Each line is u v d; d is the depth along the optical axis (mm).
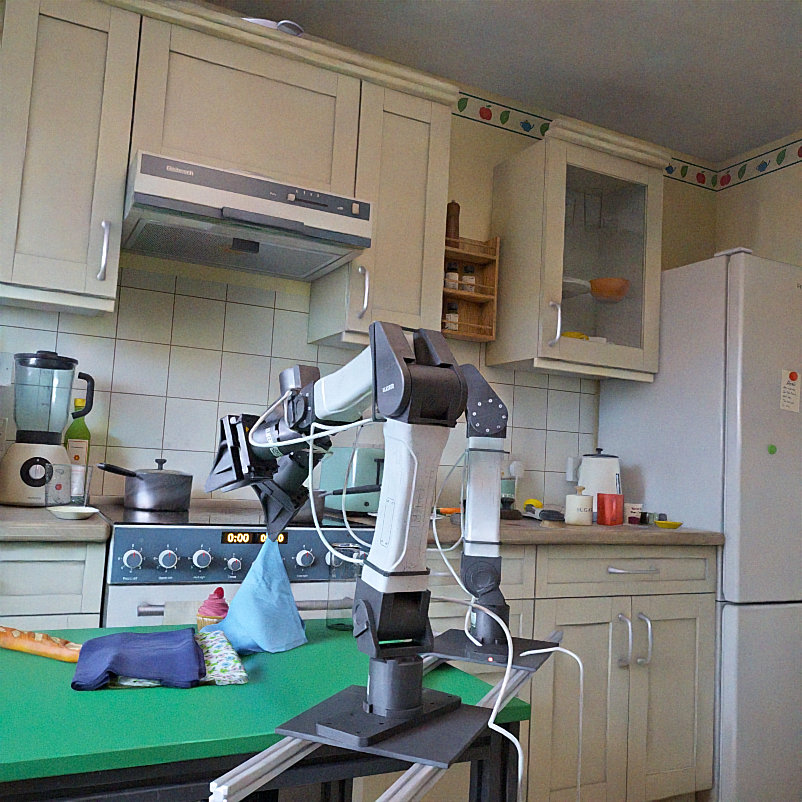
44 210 1796
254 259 2177
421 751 781
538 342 2428
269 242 2002
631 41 2413
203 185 1817
